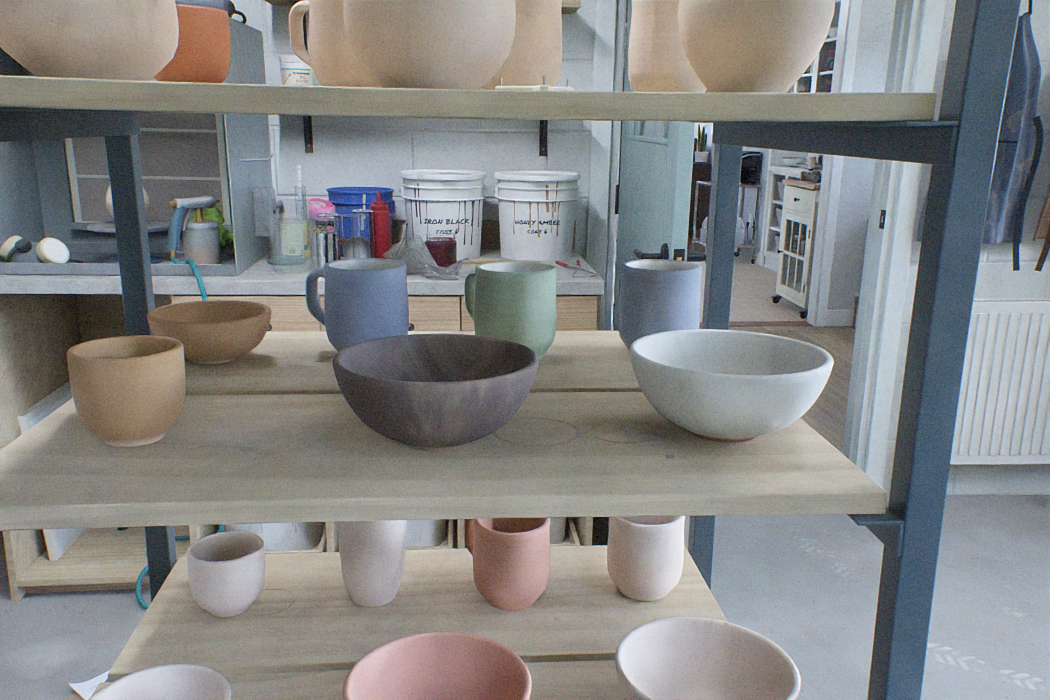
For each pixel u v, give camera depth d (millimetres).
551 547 1126
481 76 611
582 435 710
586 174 2884
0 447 2388
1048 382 3069
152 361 653
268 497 589
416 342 745
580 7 2597
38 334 2601
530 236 2656
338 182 2836
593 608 989
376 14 576
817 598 2542
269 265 2527
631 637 818
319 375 865
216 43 824
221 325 858
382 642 922
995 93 540
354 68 830
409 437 641
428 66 587
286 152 2803
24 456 657
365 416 646
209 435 701
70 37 573
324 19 825
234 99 522
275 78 2748
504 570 955
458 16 573
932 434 592
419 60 584
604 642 926
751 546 2839
